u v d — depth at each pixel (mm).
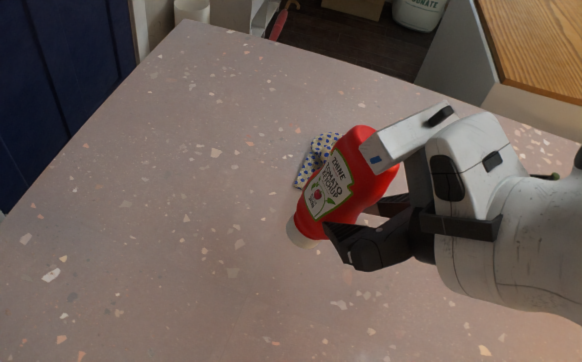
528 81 934
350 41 2386
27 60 1089
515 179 224
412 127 271
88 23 1322
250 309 545
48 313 523
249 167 706
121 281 562
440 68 1469
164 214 637
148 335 515
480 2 1218
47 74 1196
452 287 249
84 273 565
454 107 847
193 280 569
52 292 543
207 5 1823
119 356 494
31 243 590
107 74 1562
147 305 541
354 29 2485
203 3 1840
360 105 827
